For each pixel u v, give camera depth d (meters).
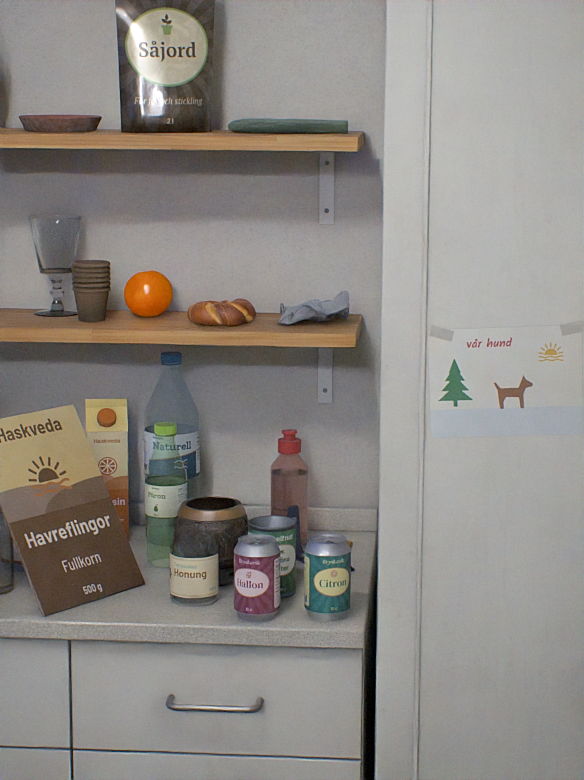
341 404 2.932
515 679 2.379
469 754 2.405
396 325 2.300
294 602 2.573
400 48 2.231
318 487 2.963
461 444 2.323
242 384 2.940
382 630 2.381
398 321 2.298
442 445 2.325
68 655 2.512
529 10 2.209
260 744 2.512
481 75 2.229
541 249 2.265
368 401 2.928
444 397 2.312
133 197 2.894
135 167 2.885
